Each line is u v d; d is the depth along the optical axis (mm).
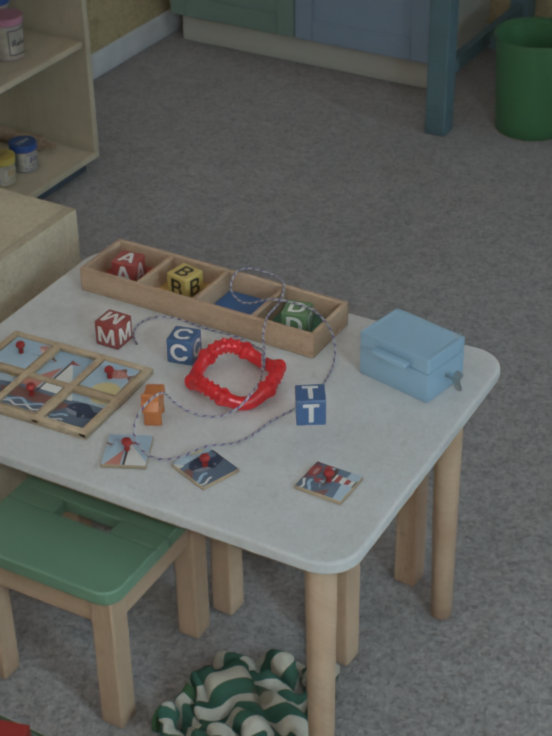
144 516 2246
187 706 2233
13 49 3516
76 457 2020
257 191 3716
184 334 2197
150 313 2324
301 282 3345
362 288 3320
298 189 3722
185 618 2401
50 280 2533
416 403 2113
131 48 4439
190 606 2380
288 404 2115
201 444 2040
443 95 3897
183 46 4514
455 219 3580
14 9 3530
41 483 2316
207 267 2367
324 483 1954
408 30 4113
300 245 3486
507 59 3836
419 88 4228
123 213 3630
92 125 3743
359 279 3352
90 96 3701
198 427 2072
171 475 1984
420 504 2421
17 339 2248
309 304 2250
